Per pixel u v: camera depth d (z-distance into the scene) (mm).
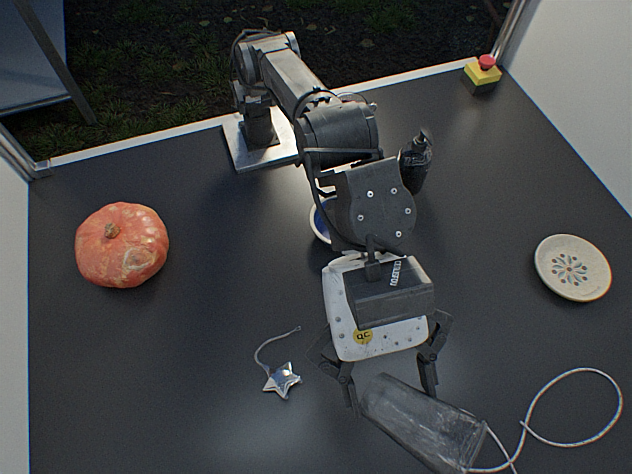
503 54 1121
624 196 904
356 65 2235
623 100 843
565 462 669
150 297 817
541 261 834
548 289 820
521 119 1051
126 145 1019
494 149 1001
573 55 926
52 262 857
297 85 471
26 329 781
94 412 712
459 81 1122
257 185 952
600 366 745
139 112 2070
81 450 683
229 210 918
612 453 674
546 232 885
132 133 1995
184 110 2074
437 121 1048
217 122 1055
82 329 786
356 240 363
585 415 704
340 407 715
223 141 1019
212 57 2225
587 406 711
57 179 965
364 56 2272
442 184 950
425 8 2495
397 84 1117
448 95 1095
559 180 954
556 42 959
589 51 885
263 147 980
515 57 1097
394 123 1045
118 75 2211
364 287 339
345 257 461
